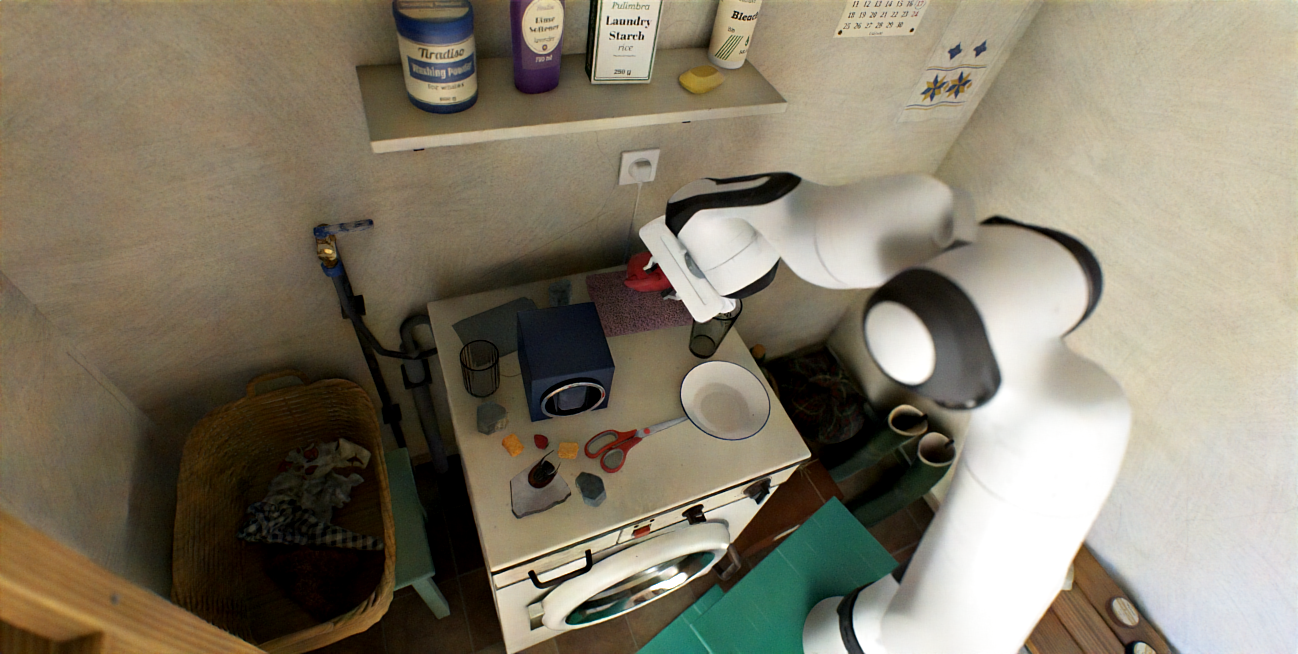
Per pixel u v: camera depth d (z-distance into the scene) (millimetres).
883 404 2134
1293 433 1096
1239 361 1153
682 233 813
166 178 884
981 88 1504
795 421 2060
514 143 1084
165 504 1233
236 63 804
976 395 446
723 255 803
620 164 1221
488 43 922
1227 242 1132
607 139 1162
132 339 1078
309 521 1170
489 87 883
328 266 1000
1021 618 516
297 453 1253
